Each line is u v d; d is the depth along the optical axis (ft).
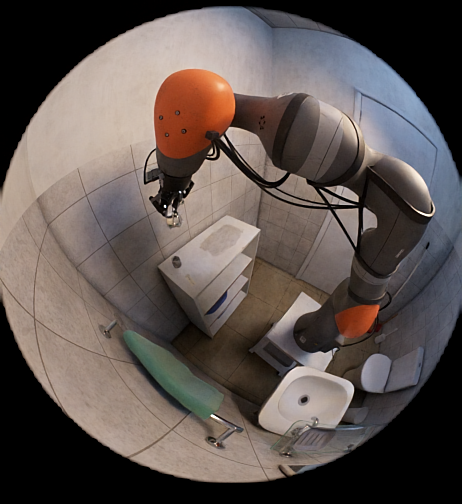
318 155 0.451
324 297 5.054
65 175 0.635
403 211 0.357
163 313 2.970
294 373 1.410
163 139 0.560
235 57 1.107
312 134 0.396
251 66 1.463
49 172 0.434
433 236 1.197
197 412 0.494
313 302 2.536
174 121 0.458
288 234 4.956
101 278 1.442
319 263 4.748
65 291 0.572
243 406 1.737
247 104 0.611
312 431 0.342
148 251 2.053
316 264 4.854
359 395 1.700
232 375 3.186
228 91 0.395
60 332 0.269
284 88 2.170
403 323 2.215
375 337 3.281
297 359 1.770
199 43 0.565
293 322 2.271
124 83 0.537
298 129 0.406
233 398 2.072
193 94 0.354
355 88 1.044
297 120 0.387
